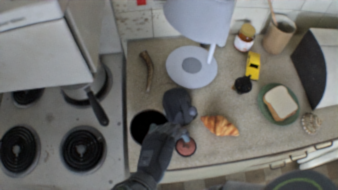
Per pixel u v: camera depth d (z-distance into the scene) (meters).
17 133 0.675
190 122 0.718
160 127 0.585
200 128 0.713
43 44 0.324
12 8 0.251
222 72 0.818
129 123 0.716
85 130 0.696
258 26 0.881
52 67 0.382
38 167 0.638
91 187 0.621
